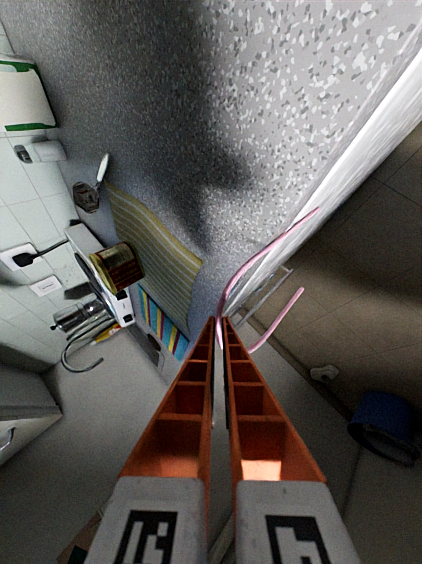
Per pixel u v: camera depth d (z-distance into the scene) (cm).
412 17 7.7
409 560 84.7
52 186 53.9
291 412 140.8
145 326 82.3
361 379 128.2
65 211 61.2
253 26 11.0
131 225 37.6
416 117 37.9
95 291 74.3
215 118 15.3
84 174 41.5
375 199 78.4
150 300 54.3
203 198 20.6
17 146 37.1
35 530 87.5
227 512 105.2
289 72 11.0
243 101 13.3
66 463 100.9
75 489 96.8
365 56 8.9
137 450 5.2
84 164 38.7
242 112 13.7
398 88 12.4
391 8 7.9
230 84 13.4
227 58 12.7
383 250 85.0
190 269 30.1
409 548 87.2
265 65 11.5
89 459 103.6
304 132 11.9
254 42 11.4
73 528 90.3
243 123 14.0
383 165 72.1
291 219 17.7
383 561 90.2
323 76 10.1
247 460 6.4
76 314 70.7
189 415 6.3
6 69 29.6
